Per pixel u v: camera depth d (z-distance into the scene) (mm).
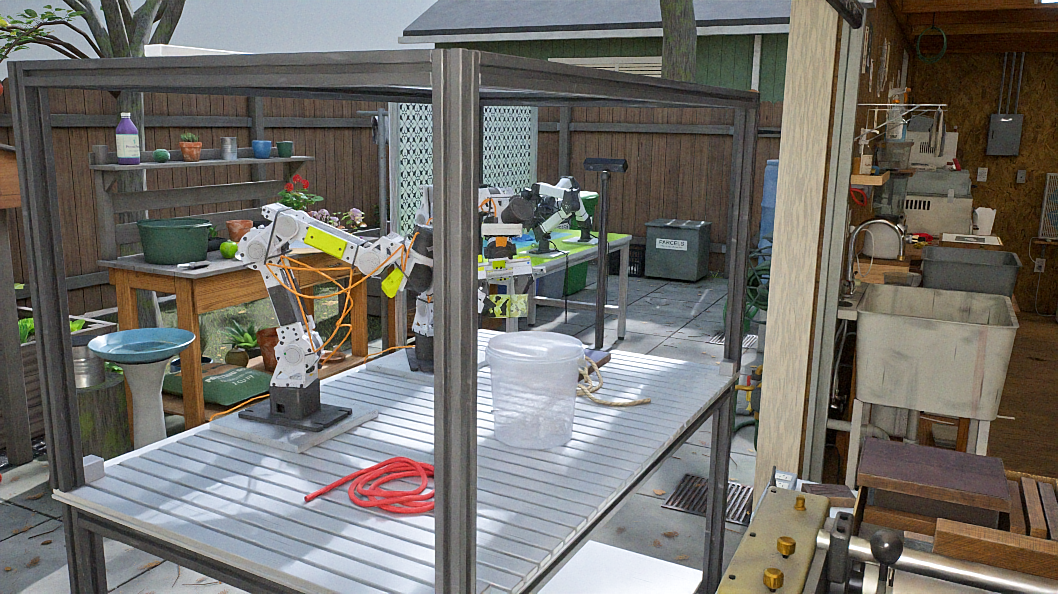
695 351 5565
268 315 6334
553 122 8777
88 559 1490
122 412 3416
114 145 6211
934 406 2815
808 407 2877
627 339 5838
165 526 1341
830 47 2636
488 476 1551
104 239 3642
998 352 2687
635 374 2191
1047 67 6593
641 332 6037
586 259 5082
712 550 2335
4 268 3439
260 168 7435
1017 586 921
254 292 3743
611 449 1689
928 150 5352
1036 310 6817
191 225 3580
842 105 2656
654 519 3205
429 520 1377
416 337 2184
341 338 5718
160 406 3175
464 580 1058
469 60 944
